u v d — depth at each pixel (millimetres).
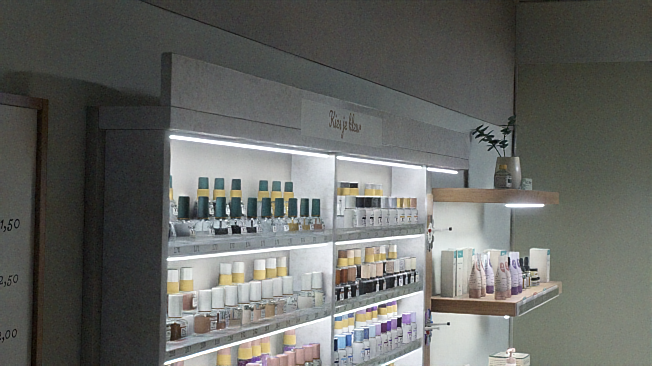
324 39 2522
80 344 1597
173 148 1808
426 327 3178
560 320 4653
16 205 1426
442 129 3037
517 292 3590
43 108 1464
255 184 2124
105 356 1603
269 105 1891
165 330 1594
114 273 1601
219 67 1703
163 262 1585
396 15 3061
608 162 4596
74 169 1574
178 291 1761
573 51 4690
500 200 3348
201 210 1751
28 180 1449
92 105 1616
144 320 1586
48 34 1510
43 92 1501
